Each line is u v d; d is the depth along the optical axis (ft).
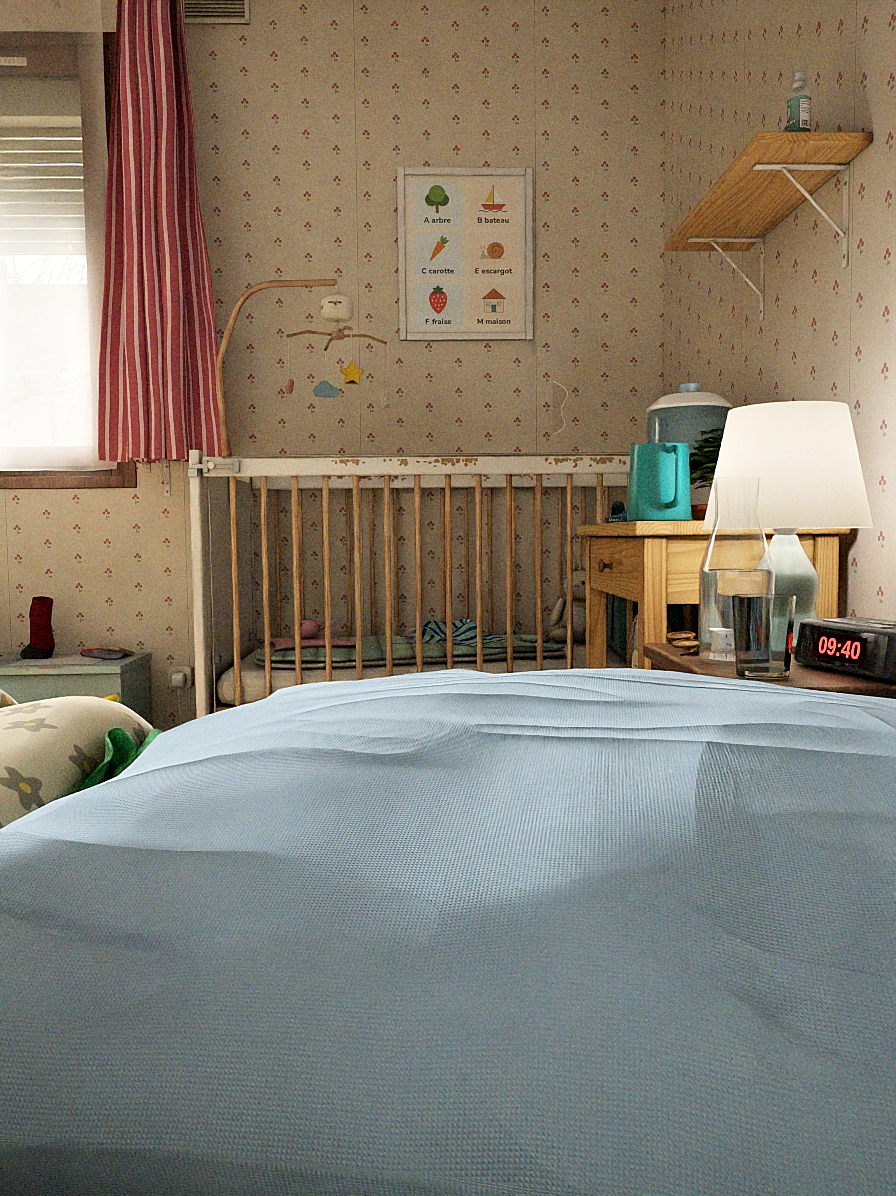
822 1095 0.737
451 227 8.773
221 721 1.673
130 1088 0.822
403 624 9.043
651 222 8.861
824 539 4.939
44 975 0.914
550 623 8.644
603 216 8.842
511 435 8.953
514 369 8.912
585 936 0.844
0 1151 0.825
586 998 0.797
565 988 0.805
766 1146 0.727
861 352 4.926
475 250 8.795
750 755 1.193
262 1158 0.783
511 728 1.346
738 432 4.130
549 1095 0.763
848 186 5.030
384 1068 0.794
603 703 1.497
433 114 8.726
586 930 0.850
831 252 5.269
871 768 1.159
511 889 0.912
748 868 0.945
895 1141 0.716
